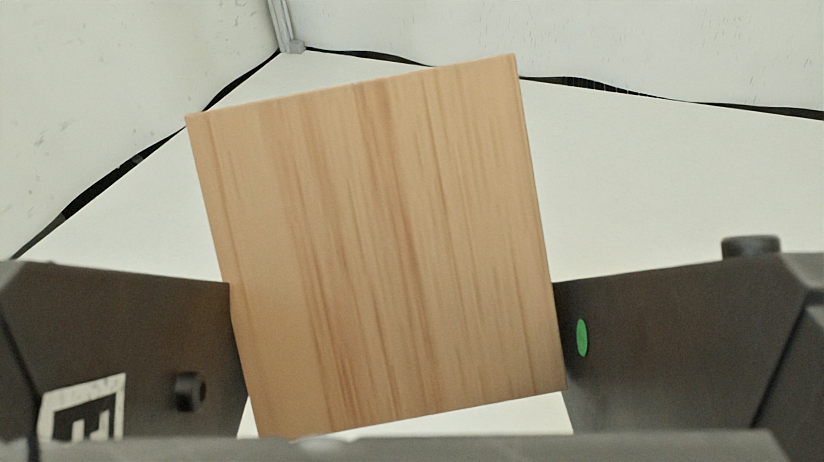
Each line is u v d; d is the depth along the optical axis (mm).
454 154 110
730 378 60
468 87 109
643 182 670
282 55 1003
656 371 78
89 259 667
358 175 111
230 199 111
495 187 111
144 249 670
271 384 116
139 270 646
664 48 754
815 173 653
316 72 945
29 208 696
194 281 94
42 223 714
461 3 849
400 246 112
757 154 686
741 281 58
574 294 116
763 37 705
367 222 112
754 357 56
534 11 805
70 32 698
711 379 64
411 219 112
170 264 648
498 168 111
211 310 102
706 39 724
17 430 51
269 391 116
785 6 677
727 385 61
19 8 646
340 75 929
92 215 727
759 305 55
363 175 111
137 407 74
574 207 651
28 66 670
